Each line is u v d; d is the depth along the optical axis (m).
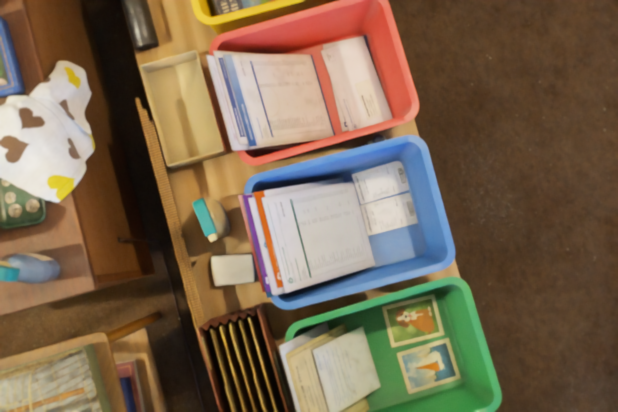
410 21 2.452
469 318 1.641
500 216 2.403
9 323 2.381
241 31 1.676
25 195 1.624
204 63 1.884
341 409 1.681
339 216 1.795
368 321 1.829
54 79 1.674
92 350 1.684
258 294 1.840
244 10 1.680
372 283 1.633
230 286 1.842
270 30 1.694
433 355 1.821
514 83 2.436
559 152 2.419
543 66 2.440
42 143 1.610
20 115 1.593
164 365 2.370
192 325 2.379
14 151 1.593
